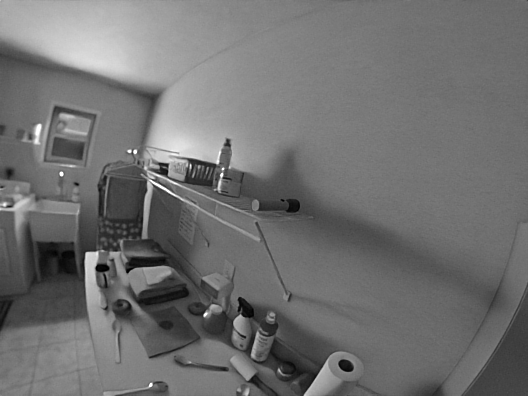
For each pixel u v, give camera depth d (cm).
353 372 28.8
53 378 43.4
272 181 70.1
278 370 47.7
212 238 91.6
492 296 21.0
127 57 115.6
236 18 76.4
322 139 58.2
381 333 38.3
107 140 189.0
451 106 32.1
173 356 46.5
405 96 40.9
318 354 48.9
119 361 35.0
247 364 47.9
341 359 36.1
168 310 69.2
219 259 86.6
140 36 89.6
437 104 34.8
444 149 34.1
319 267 54.5
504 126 22.2
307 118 62.5
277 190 68.2
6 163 92.1
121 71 140.7
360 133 50.0
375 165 46.7
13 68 75.1
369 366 37.3
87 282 62.4
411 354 30.8
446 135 33.6
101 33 77.7
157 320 60.9
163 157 153.1
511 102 20.2
